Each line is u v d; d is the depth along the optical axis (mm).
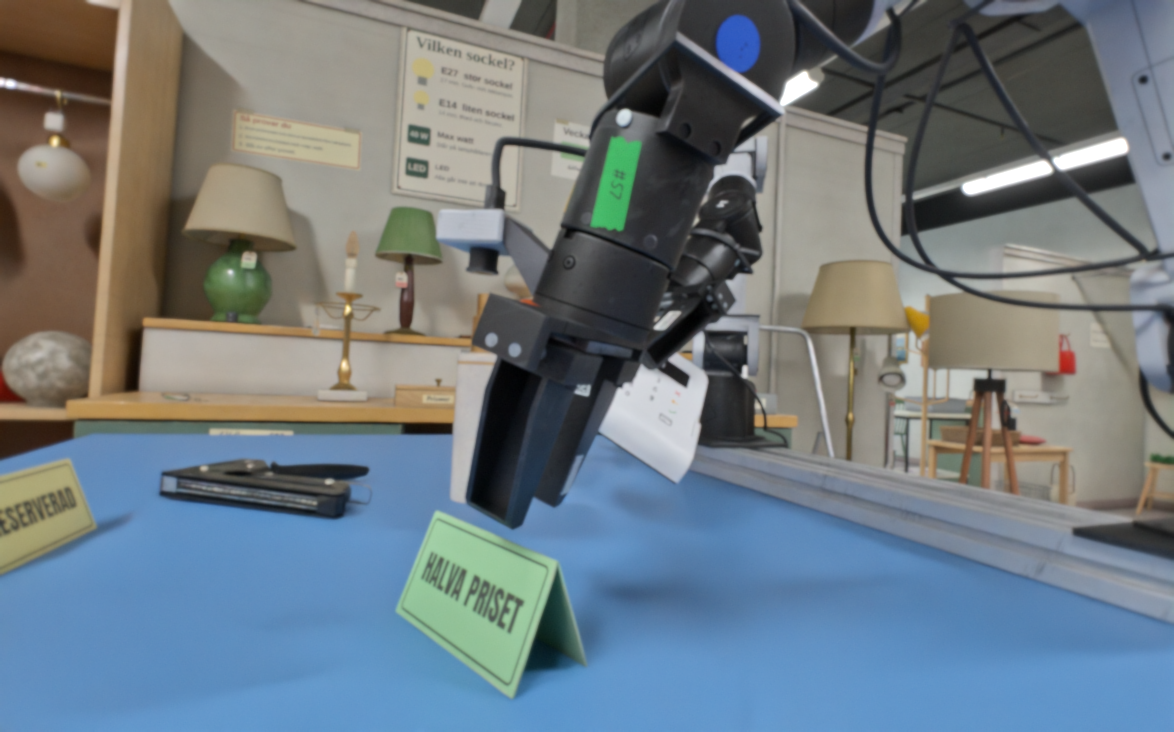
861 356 2669
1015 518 426
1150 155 349
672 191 243
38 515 373
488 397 231
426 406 1334
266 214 1552
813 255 2571
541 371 223
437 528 314
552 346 222
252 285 1560
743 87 228
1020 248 4692
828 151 2613
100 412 1091
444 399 1348
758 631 306
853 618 329
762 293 2464
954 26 363
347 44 1863
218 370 1468
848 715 232
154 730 202
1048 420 4839
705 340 817
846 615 333
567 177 2136
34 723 203
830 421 2594
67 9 1330
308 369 1545
